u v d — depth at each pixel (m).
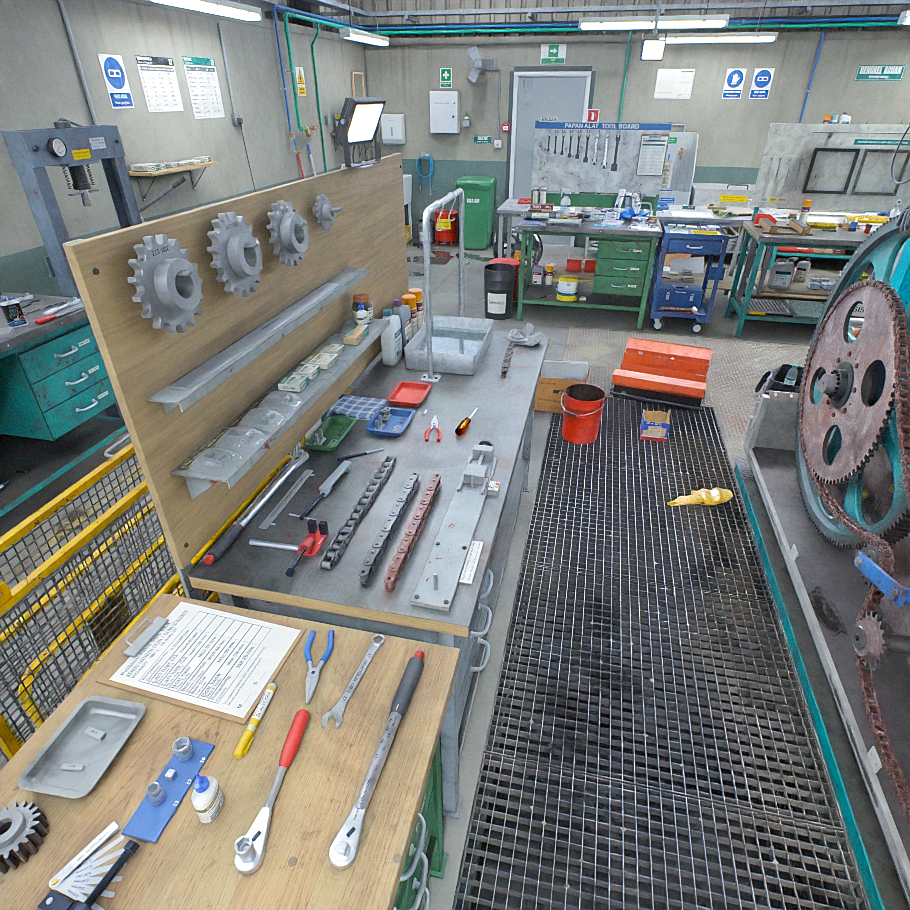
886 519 2.050
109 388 3.181
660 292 5.271
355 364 2.228
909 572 2.155
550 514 2.969
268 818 0.893
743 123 6.920
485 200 7.479
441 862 1.596
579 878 1.599
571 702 2.051
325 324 1.931
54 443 3.144
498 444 1.875
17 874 0.843
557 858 1.643
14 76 3.151
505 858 1.633
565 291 5.252
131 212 3.567
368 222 2.185
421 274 6.840
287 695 1.093
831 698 2.060
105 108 3.740
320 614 1.446
